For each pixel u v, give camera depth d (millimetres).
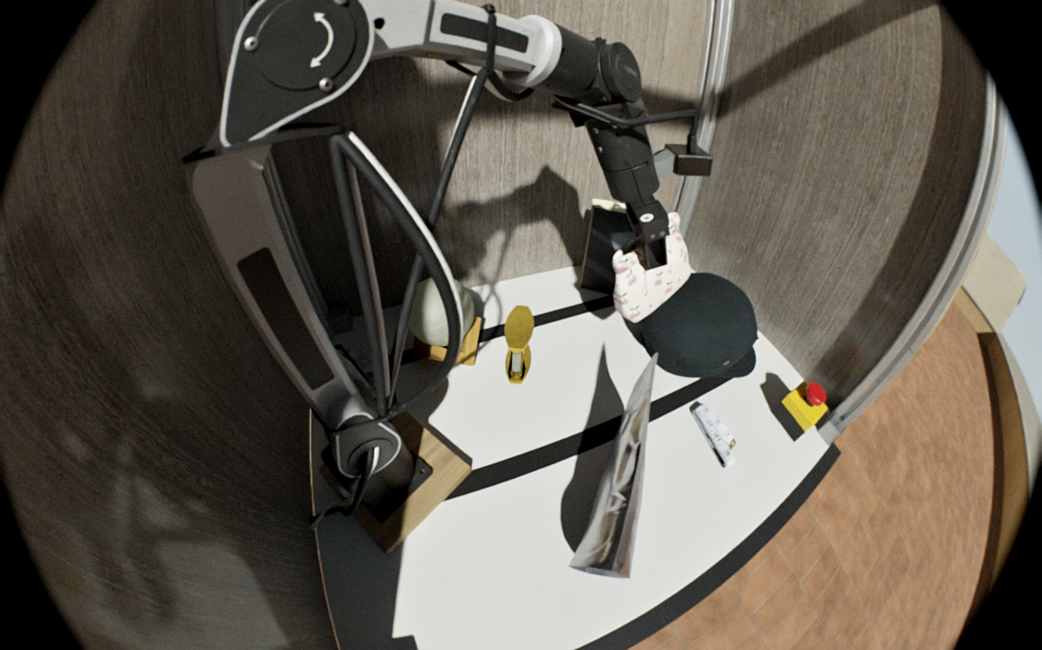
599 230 554
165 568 77
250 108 79
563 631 249
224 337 241
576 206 602
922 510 657
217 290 238
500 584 288
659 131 539
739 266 589
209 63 166
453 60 165
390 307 599
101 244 78
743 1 295
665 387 479
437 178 470
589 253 593
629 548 228
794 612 629
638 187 294
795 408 386
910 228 216
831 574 683
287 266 147
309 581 239
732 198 552
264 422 285
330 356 198
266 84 78
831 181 334
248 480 218
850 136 264
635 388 359
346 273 514
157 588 61
